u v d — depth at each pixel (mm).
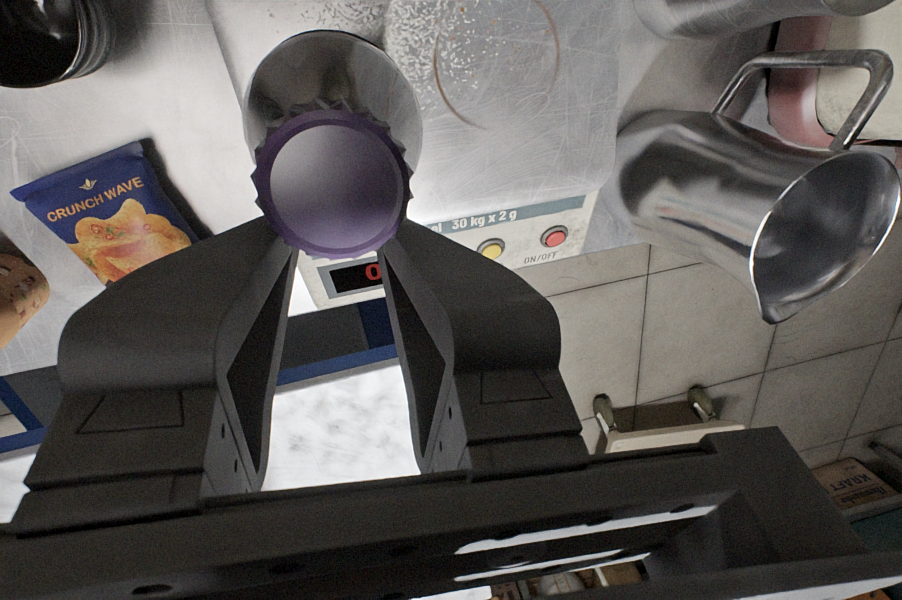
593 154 362
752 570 52
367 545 59
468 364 77
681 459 75
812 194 366
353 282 421
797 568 55
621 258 1551
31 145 360
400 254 108
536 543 75
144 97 361
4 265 376
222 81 367
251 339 108
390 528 61
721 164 342
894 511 2138
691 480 72
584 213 426
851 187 333
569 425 74
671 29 385
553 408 76
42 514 55
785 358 1969
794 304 343
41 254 396
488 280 90
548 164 358
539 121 341
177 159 385
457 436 76
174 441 63
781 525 70
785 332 1894
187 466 61
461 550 69
